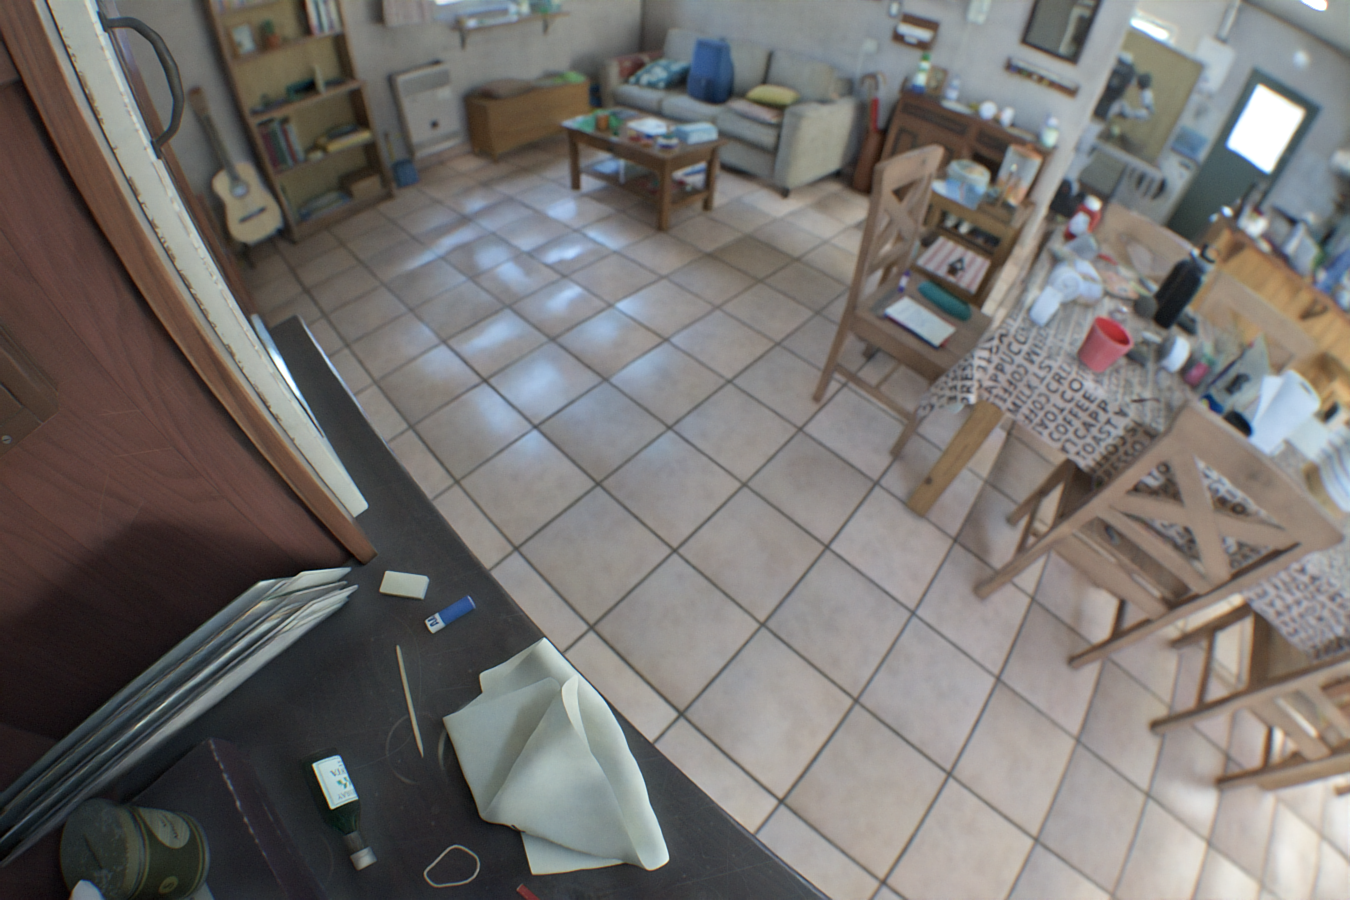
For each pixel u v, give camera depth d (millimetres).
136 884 174
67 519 223
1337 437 713
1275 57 2253
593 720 389
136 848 184
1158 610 965
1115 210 1371
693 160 2491
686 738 1163
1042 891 878
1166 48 2715
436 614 441
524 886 312
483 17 2779
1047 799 1031
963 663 1290
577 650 1291
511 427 1751
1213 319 1911
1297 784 808
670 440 1751
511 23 2948
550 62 3387
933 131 2544
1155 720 1123
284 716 373
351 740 371
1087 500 993
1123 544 1039
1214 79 2739
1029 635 1339
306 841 310
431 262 2409
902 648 1322
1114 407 895
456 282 2295
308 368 654
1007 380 1076
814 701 1229
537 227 2646
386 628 440
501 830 342
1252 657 885
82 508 231
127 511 262
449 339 2034
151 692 205
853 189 3267
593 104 3593
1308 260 1493
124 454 245
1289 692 747
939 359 1425
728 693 1239
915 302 1608
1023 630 1350
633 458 1695
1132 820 956
